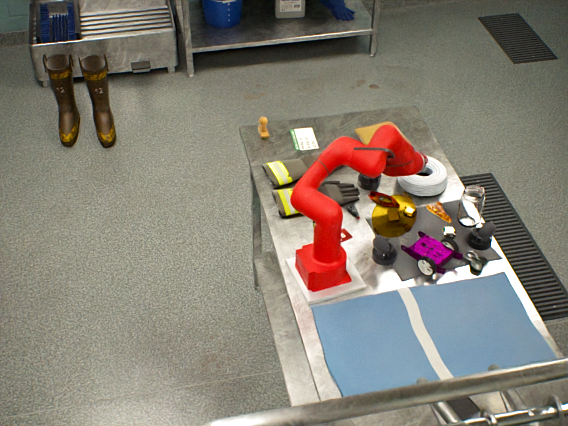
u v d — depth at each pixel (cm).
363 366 223.6
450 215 269.9
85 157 433.1
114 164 428.9
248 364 333.2
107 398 320.5
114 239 387.0
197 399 320.4
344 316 236.8
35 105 468.4
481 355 226.7
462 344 229.5
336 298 242.5
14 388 323.6
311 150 295.5
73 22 484.1
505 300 241.8
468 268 252.0
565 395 217.4
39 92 478.2
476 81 490.1
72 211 401.4
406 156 243.4
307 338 231.2
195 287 364.5
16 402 318.8
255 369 331.3
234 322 349.6
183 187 415.5
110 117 441.7
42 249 381.6
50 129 451.4
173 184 417.2
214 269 372.8
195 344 340.6
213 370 330.8
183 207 404.2
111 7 509.6
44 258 377.3
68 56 425.7
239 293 362.0
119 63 479.3
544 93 481.1
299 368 307.2
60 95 434.8
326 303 241.0
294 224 266.3
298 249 244.6
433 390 120.3
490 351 227.7
